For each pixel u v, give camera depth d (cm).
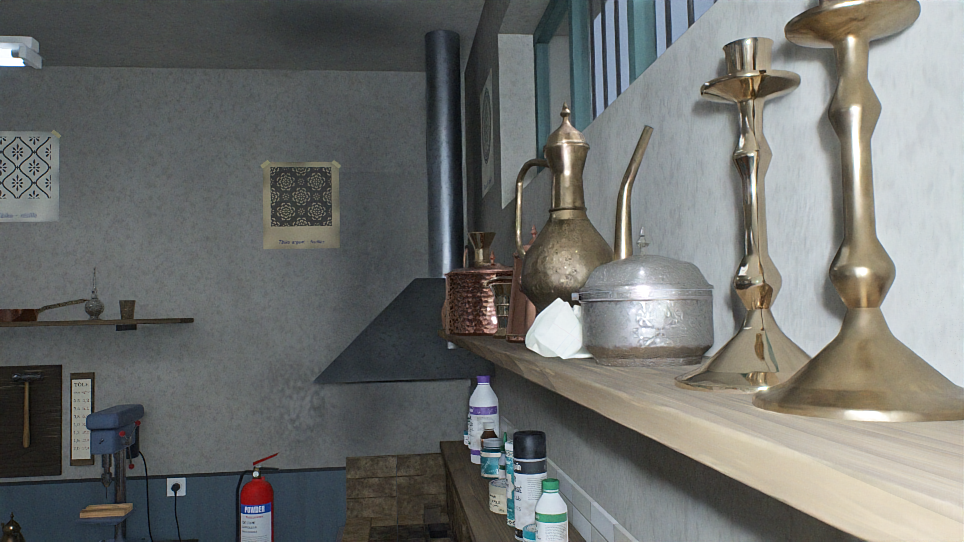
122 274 355.8
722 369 51.0
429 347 285.0
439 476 354.9
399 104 375.3
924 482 23.4
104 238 355.7
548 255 104.6
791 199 70.8
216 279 360.7
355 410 365.1
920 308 53.8
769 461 30.5
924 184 53.1
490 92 280.4
